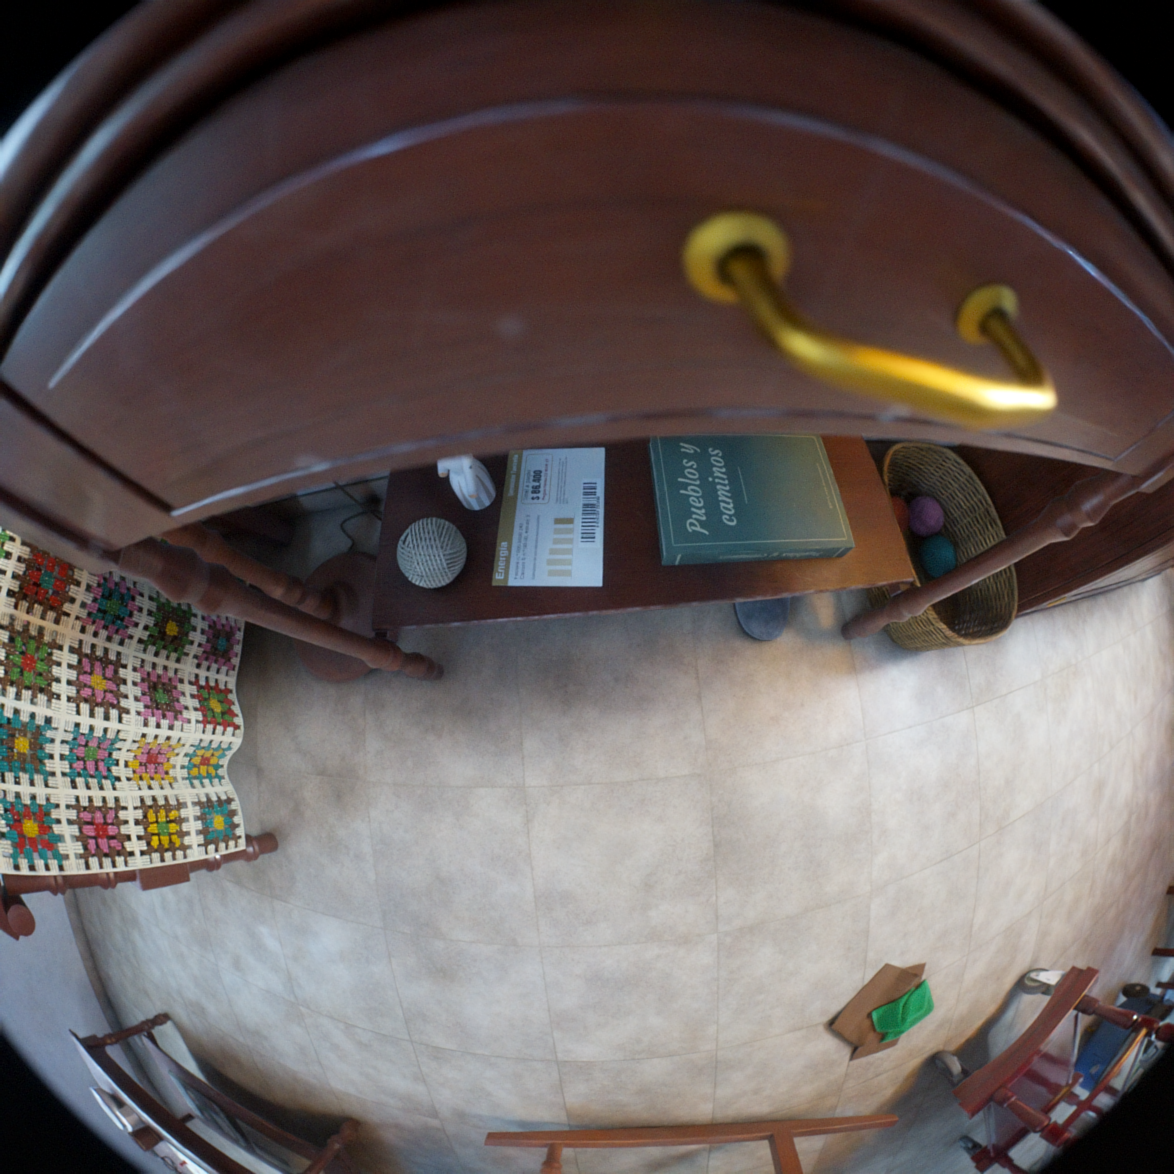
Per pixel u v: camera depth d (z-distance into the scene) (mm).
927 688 634
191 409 75
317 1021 453
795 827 584
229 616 586
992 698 608
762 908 540
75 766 223
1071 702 566
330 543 807
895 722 622
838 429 122
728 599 504
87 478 83
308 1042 422
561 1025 479
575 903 568
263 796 636
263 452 104
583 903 567
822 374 53
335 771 654
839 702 645
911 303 65
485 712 681
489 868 593
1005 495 572
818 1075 368
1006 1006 305
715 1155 288
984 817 529
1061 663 602
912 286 60
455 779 646
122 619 383
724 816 602
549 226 56
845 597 704
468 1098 397
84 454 74
